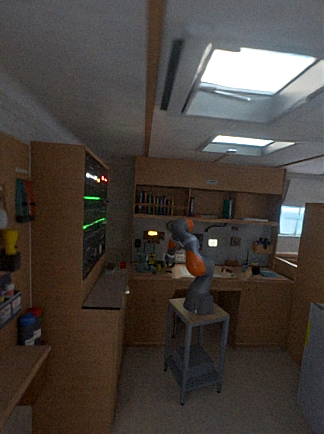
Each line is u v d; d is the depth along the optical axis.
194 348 1.894
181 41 0.602
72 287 1.228
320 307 1.496
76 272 1.220
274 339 2.289
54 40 0.658
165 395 1.686
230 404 1.644
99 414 1.339
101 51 0.692
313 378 1.506
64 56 0.729
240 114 1.090
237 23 0.554
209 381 1.686
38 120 1.190
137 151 2.082
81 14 0.558
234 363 2.077
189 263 1.654
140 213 2.401
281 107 1.020
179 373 1.728
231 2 0.498
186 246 1.788
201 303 1.624
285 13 0.516
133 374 1.872
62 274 1.215
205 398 1.681
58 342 1.262
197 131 1.397
